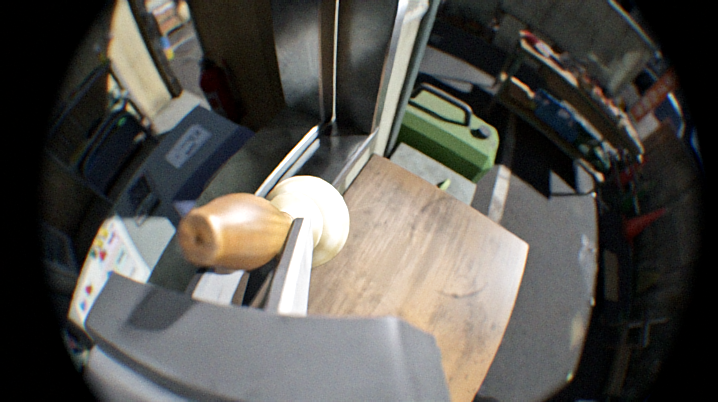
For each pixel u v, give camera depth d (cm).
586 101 110.3
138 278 35.5
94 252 32.3
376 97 23.3
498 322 25.2
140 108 107.1
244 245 5.1
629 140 98.5
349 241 27.8
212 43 71.9
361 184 31.2
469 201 79.5
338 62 21.3
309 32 16.3
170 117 145.1
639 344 62.5
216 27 61.8
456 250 28.9
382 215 29.7
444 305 25.7
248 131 47.3
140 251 38.9
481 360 22.9
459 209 31.5
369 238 28.2
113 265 34.3
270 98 91.4
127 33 64.0
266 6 48.0
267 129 25.8
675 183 92.6
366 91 23.3
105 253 34.3
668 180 106.8
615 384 73.2
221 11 53.2
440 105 89.9
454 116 88.2
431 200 31.5
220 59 80.6
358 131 29.3
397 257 27.7
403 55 42.9
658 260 103.6
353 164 28.7
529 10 188.8
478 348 23.6
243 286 8.8
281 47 19.1
